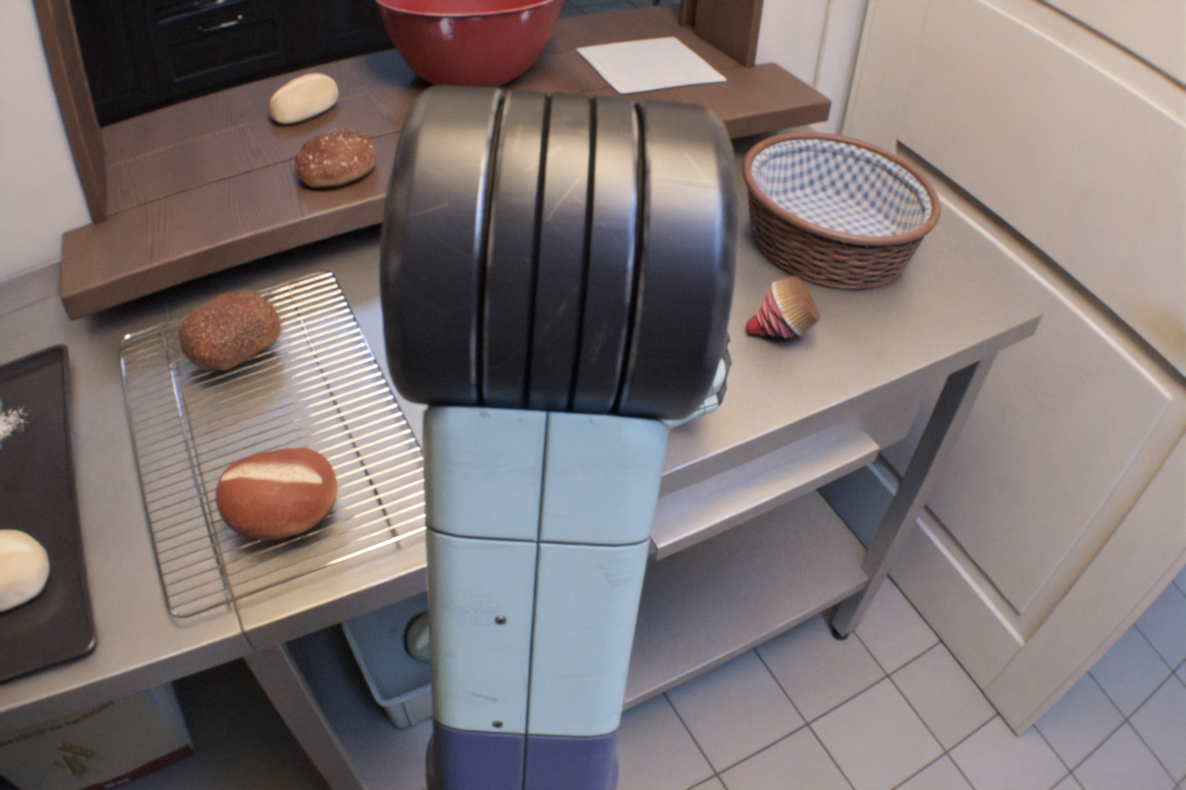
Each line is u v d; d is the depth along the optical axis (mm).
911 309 1015
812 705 1548
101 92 2736
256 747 1196
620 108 239
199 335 833
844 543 1538
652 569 1485
